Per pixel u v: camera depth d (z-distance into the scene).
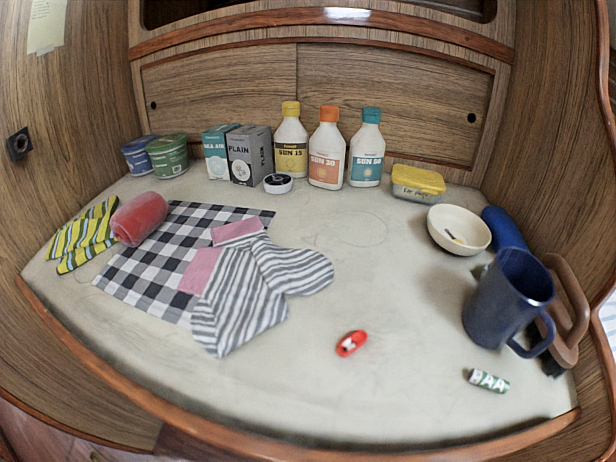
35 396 0.168
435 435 0.134
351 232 0.351
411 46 0.351
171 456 0.546
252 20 0.356
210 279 0.267
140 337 0.198
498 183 0.410
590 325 0.129
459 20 0.287
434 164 0.489
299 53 0.412
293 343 0.214
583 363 0.121
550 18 0.141
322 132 0.392
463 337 0.210
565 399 0.112
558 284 0.212
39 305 0.155
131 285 0.250
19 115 0.165
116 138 0.471
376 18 0.325
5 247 0.179
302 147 0.446
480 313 0.192
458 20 0.288
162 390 0.159
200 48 0.406
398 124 0.468
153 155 0.445
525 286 0.193
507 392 0.149
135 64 0.429
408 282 0.276
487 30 0.279
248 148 0.403
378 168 0.443
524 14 0.202
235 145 0.410
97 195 0.444
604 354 0.090
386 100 0.442
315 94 0.462
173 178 0.494
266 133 0.436
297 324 0.231
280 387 0.178
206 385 0.172
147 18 0.405
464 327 0.216
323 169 0.428
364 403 0.167
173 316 0.224
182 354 0.192
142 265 0.278
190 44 0.400
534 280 0.181
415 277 0.282
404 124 0.465
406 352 0.204
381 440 0.138
